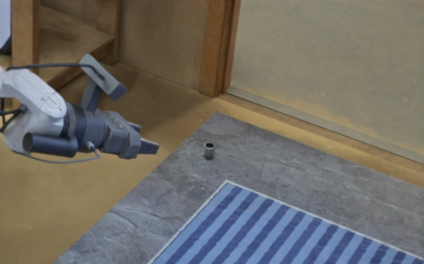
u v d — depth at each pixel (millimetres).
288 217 1848
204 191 1890
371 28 4341
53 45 3615
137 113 3540
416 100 3839
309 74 3924
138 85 3707
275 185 1932
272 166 1987
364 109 3738
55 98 1675
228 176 1941
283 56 4030
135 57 3791
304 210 1873
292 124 3590
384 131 3618
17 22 3208
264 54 4027
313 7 4461
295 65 3975
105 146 1763
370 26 4357
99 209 3046
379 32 4316
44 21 3767
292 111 3668
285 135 3522
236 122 2114
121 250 1718
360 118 3678
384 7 4544
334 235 1817
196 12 3553
